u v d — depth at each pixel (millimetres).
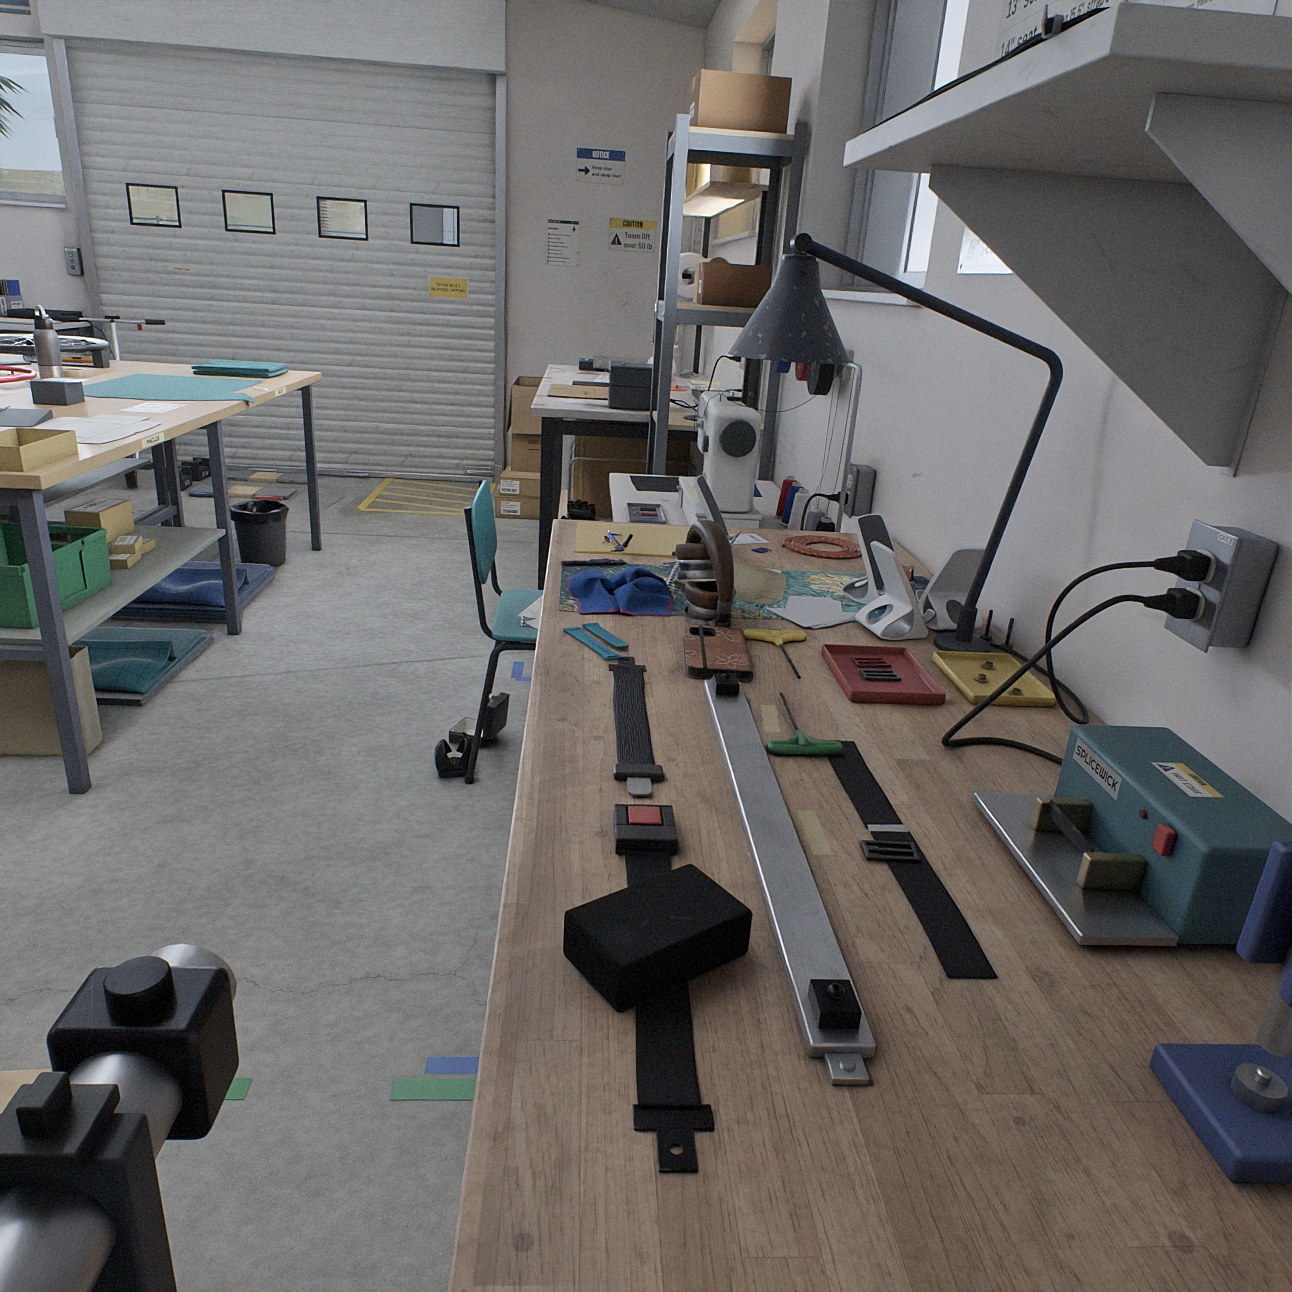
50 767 2646
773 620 1434
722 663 1211
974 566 1410
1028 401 1411
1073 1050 643
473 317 6153
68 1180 230
